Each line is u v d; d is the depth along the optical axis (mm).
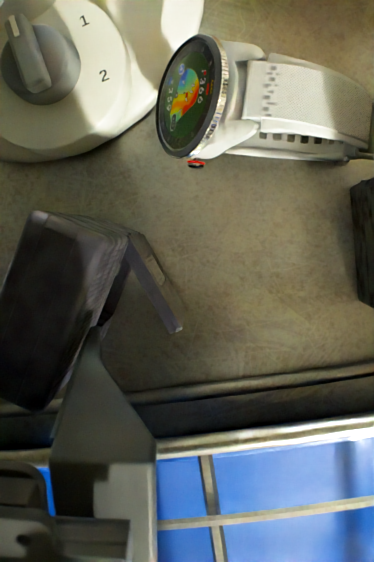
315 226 245
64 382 170
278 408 253
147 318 255
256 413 254
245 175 246
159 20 225
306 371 245
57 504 99
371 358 248
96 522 89
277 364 252
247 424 255
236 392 247
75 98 213
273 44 240
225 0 241
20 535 82
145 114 248
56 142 215
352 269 245
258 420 254
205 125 170
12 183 256
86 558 81
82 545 83
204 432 251
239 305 251
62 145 215
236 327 252
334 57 239
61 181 254
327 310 248
